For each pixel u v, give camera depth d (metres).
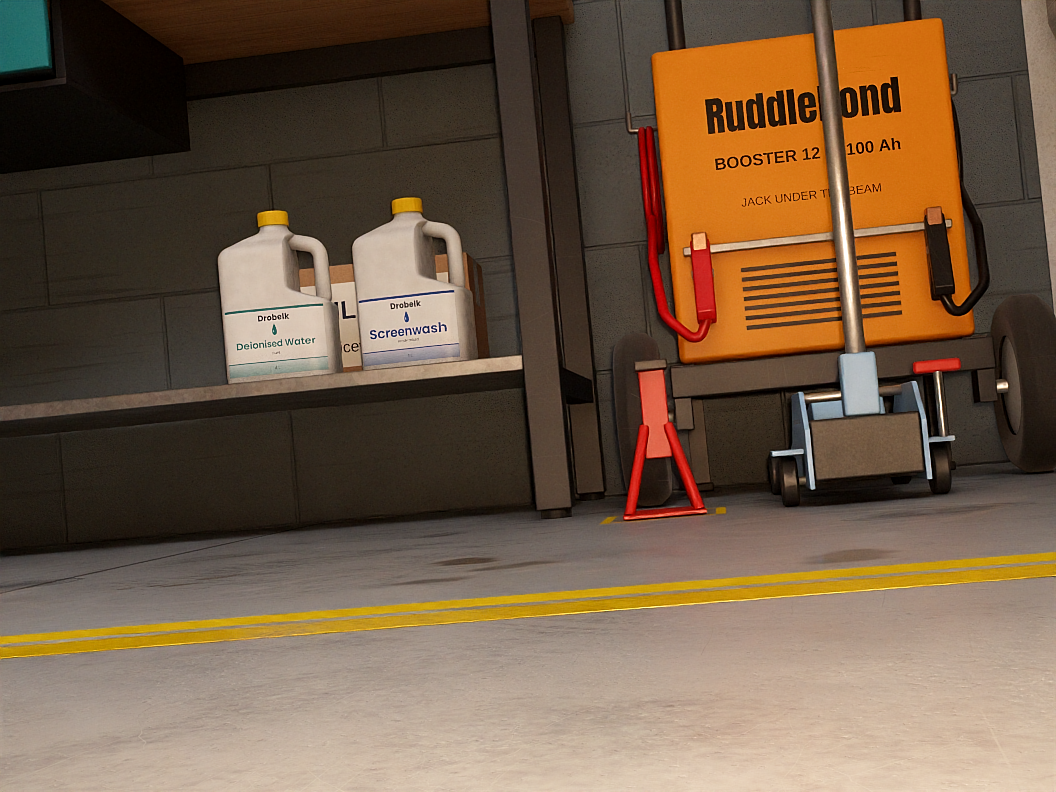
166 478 2.738
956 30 2.580
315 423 2.705
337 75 2.656
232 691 0.637
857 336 1.678
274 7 2.413
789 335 2.108
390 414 2.688
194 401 2.133
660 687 0.545
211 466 2.728
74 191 2.776
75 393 2.765
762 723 0.460
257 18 2.463
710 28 2.634
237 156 2.738
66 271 2.774
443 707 0.545
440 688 0.591
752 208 2.119
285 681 0.653
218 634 0.873
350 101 2.714
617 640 0.688
